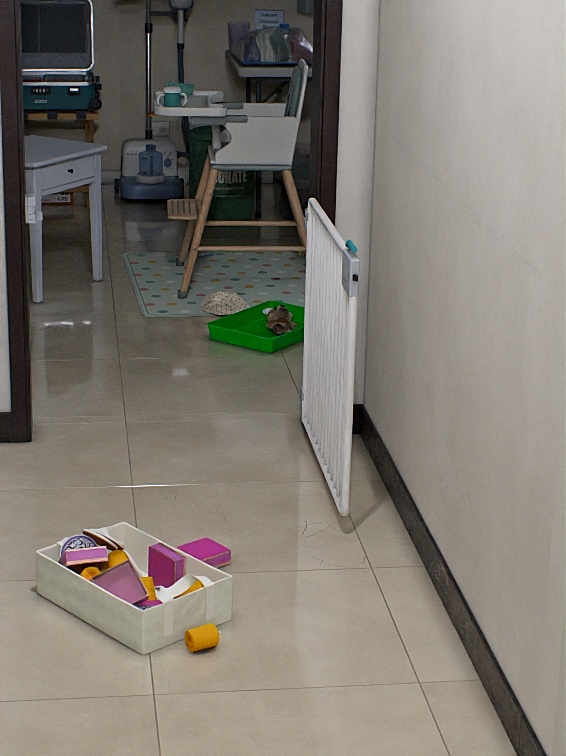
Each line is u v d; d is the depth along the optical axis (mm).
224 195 7743
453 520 3886
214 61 8541
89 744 3327
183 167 8705
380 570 4152
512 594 3368
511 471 3357
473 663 3675
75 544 3971
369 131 4799
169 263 7079
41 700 3491
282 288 6727
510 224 3326
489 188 3488
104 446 4949
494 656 3521
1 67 4588
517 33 3245
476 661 3646
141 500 4554
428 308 4113
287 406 5336
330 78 4720
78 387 5472
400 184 4433
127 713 3448
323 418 4663
